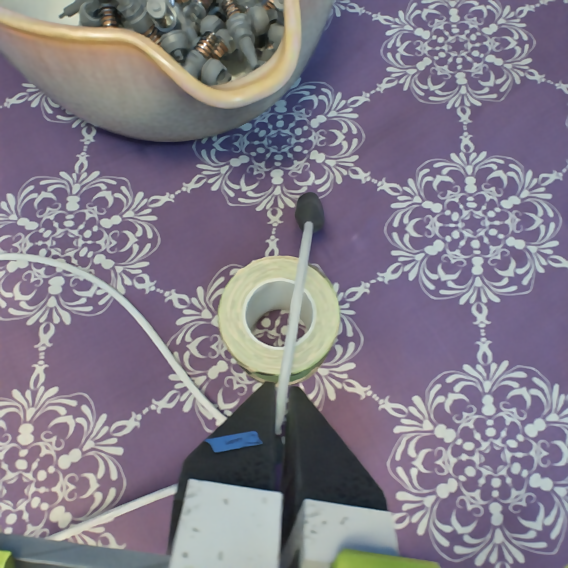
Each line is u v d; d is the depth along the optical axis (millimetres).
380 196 265
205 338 239
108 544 210
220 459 131
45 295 245
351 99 285
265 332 240
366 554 97
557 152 276
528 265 254
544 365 237
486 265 253
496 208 264
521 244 257
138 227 257
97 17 242
